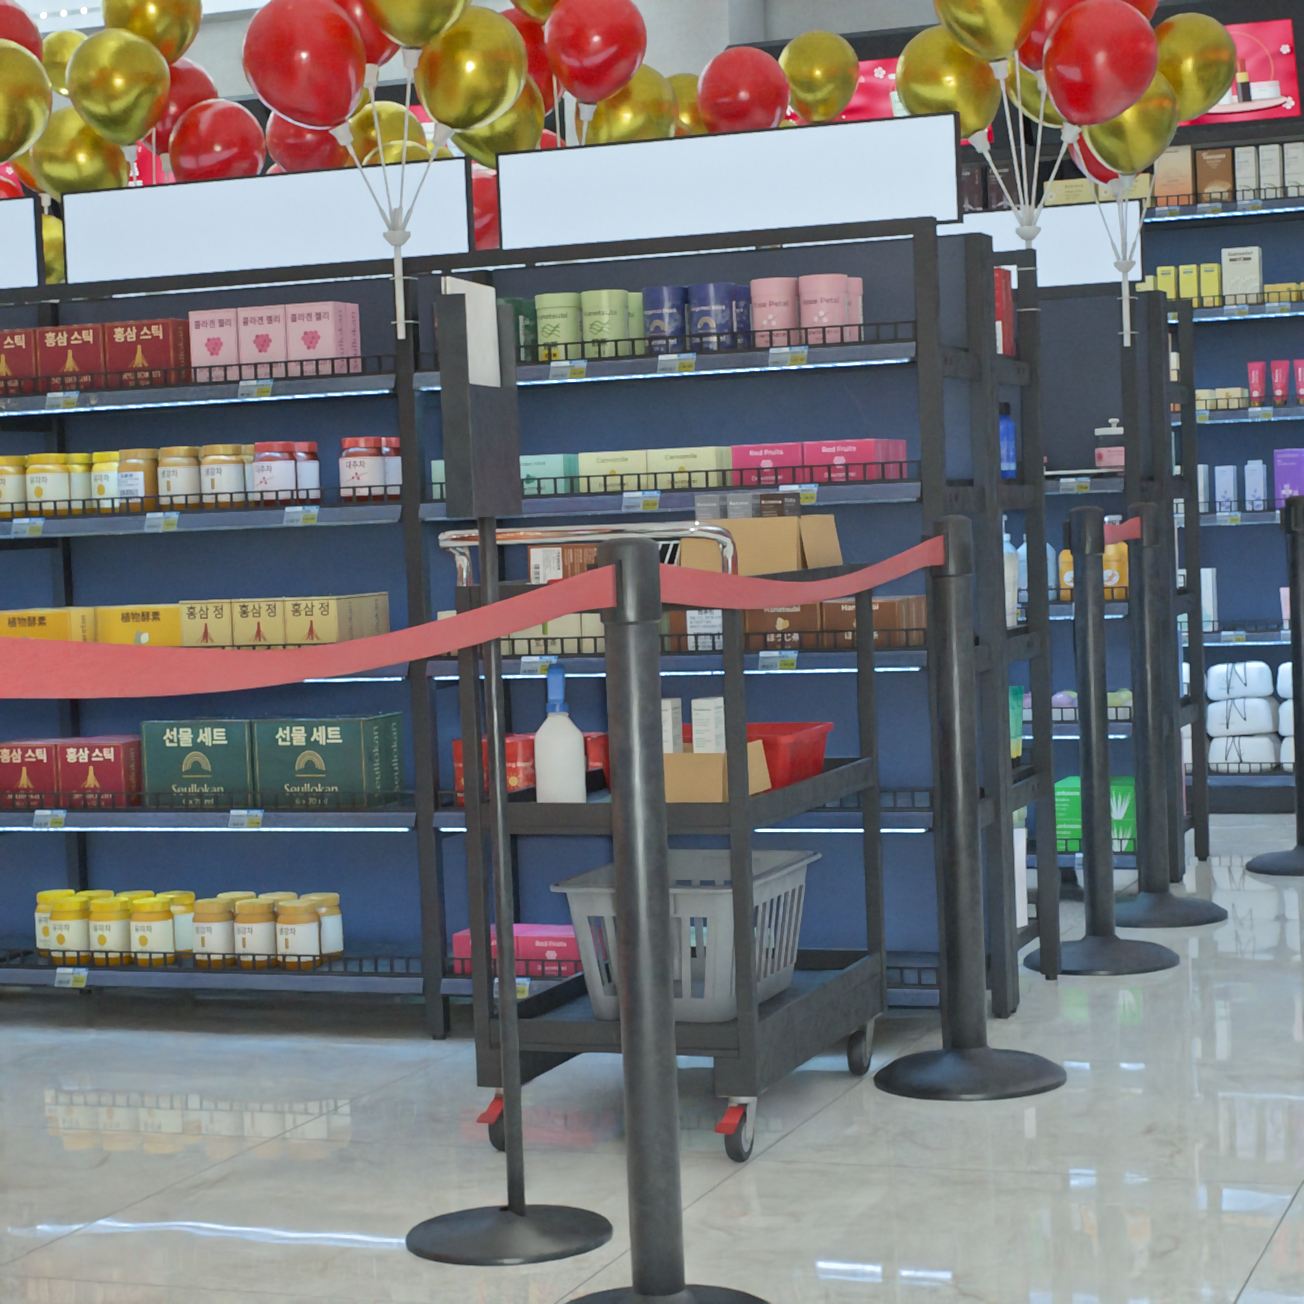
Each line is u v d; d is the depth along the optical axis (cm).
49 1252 379.1
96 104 597.9
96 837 588.4
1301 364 814.7
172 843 582.1
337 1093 476.8
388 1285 355.9
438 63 509.1
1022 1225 372.3
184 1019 554.8
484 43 508.3
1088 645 570.4
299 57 493.8
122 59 595.9
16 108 529.6
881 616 489.1
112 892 564.3
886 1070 465.2
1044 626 554.0
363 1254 371.4
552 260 503.7
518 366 507.5
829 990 447.8
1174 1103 442.3
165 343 535.7
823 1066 482.7
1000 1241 364.8
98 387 541.5
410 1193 403.9
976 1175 400.8
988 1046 464.5
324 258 562.7
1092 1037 498.5
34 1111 472.3
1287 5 788.9
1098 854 572.5
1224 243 855.5
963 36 535.6
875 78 837.5
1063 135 548.2
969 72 550.9
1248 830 787.6
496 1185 406.6
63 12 994.1
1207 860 727.4
